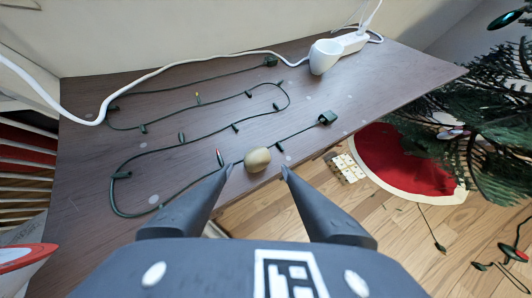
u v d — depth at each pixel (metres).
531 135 0.600
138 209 0.182
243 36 0.382
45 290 0.148
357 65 0.408
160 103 0.276
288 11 0.394
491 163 0.749
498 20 0.747
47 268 0.155
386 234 0.875
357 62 0.416
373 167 1.094
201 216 0.081
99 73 0.306
